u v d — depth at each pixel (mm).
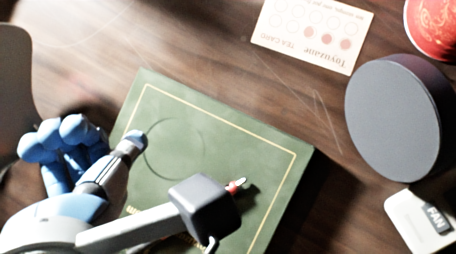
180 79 435
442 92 321
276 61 421
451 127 321
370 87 363
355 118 389
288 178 402
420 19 375
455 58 390
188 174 415
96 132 314
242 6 424
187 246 418
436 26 354
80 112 452
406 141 346
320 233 421
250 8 423
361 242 416
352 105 388
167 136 417
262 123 423
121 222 197
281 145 401
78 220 227
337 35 411
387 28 405
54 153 313
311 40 415
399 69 333
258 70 424
